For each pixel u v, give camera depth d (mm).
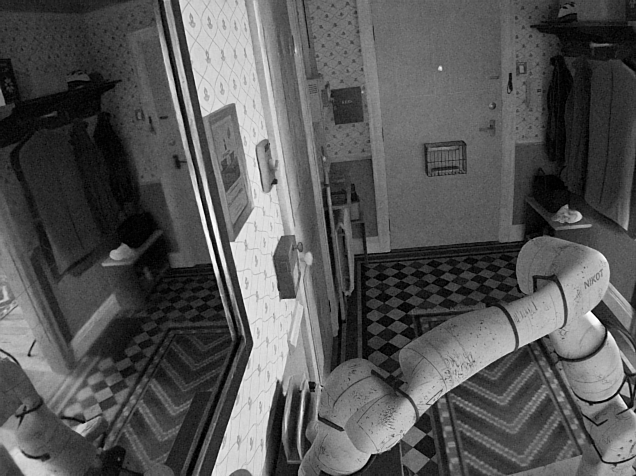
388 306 3065
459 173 3357
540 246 538
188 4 756
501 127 3295
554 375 2186
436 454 1890
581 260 482
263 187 1224
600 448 680
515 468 1731
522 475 928
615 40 2182
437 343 465
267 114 1318
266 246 1219
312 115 2483
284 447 1035
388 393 443
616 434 647
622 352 2227
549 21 2664
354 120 3329
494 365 2350
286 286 1323
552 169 3382
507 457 1792
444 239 3752
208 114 829
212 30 885
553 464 934
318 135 2909
